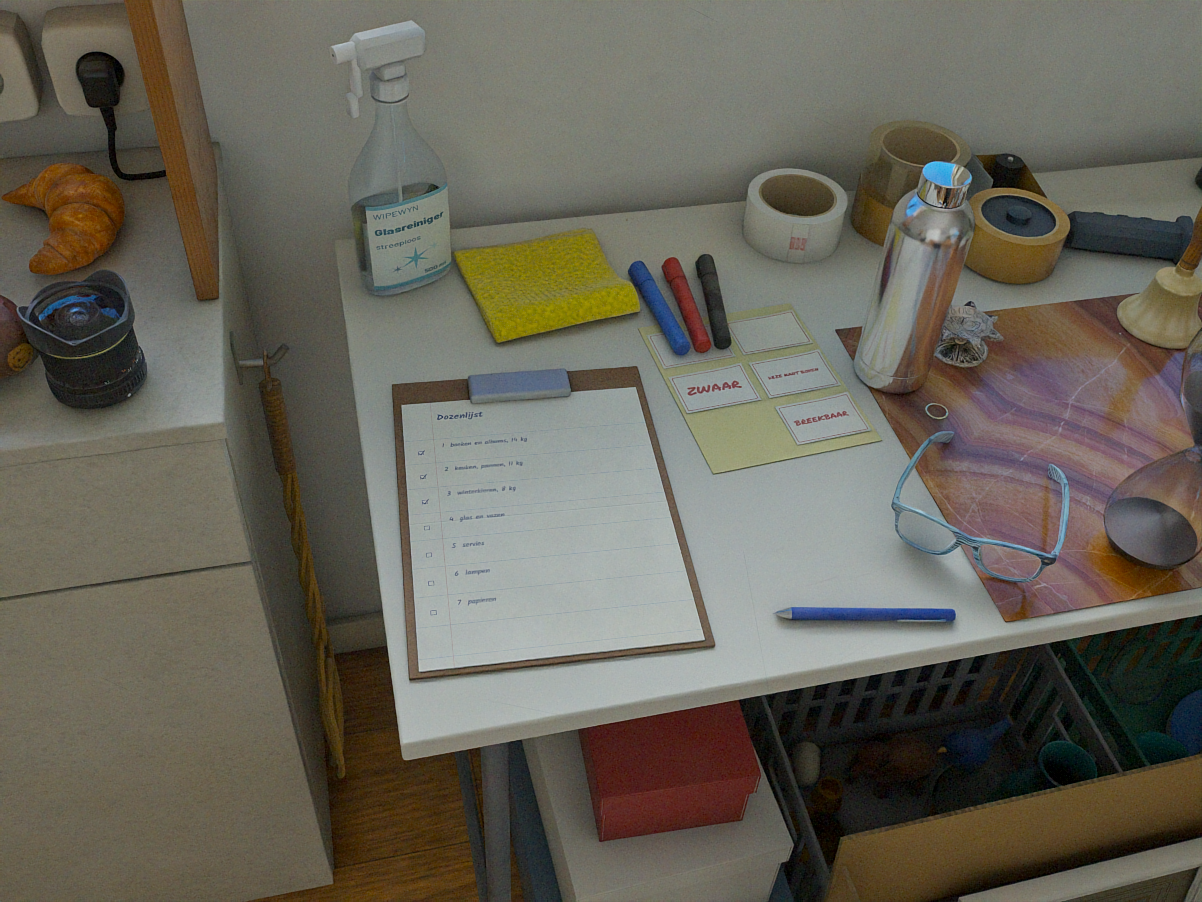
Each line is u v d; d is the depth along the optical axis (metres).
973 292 1.199
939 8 1.235
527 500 0.962
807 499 0.983
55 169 1.018
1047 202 1.231
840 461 1.017
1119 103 1.380
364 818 1.561
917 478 1.007
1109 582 0.933
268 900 1.477
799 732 1.624
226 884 1.363
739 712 1.195
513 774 1.397
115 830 1.230
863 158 1.349
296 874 1.385
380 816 1.564
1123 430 1.060
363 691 1.700
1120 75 1.351
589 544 0.932
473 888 1.501
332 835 1.542
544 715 0.825
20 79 1.022
